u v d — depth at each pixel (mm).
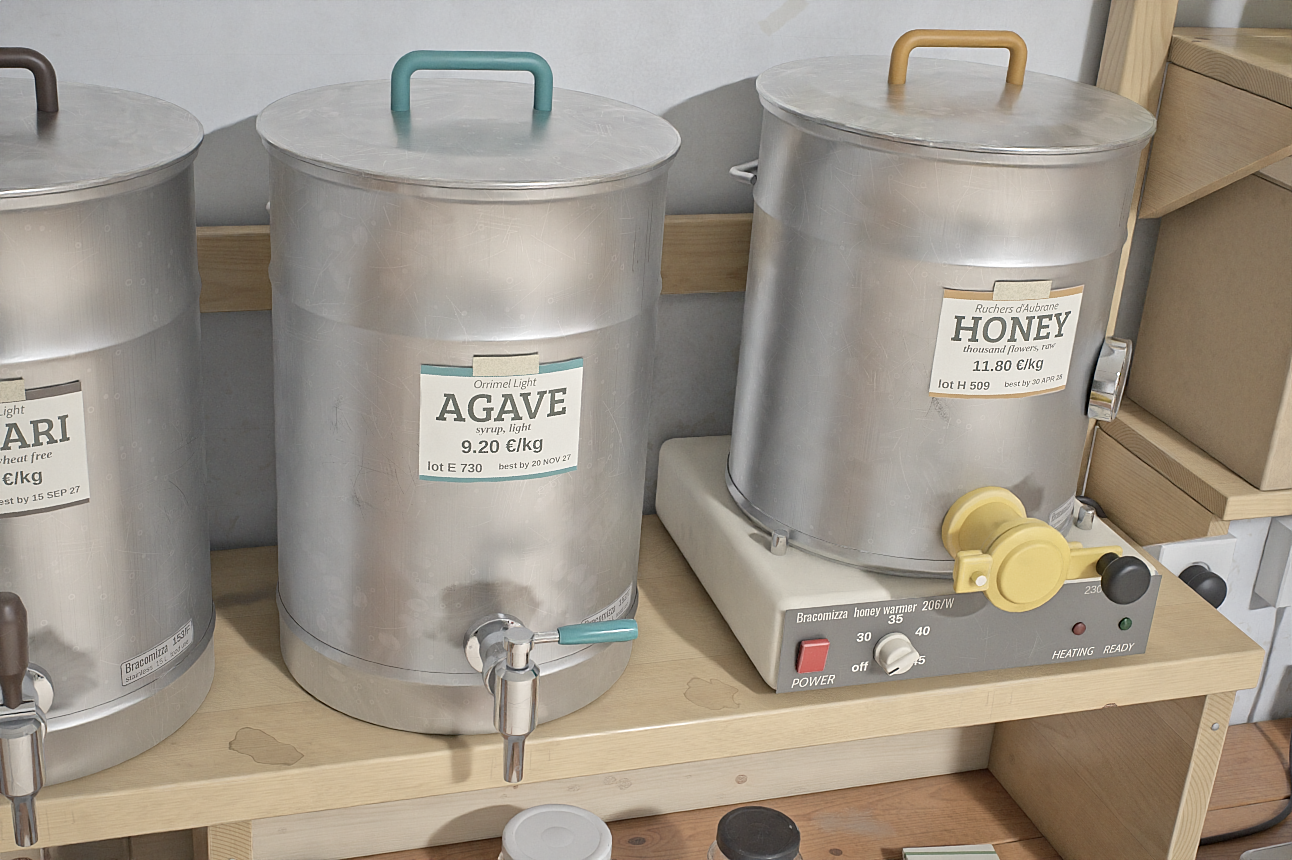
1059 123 1067
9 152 888
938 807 1567
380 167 933
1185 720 1318
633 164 978
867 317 1090
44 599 954
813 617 1118
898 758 1588
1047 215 1057
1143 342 1442
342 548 1043
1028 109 1089
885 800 1572
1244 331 1313
